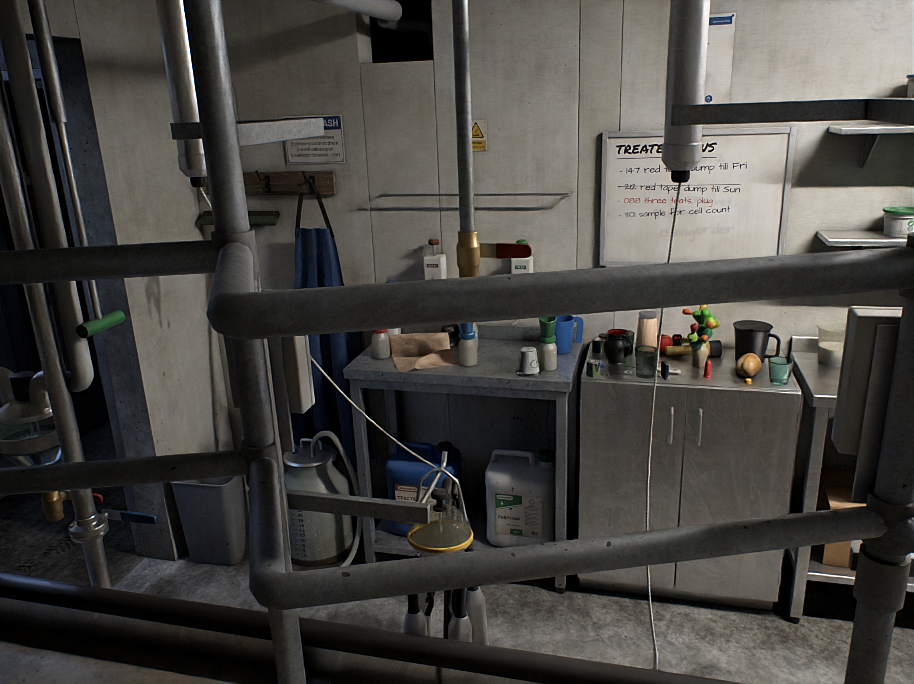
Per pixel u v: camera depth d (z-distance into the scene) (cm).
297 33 289.2
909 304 84.8
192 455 114.5
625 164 272.3
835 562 262.0
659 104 264.5
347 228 309.5
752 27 249.8
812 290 80.4
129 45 276.7
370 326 74.8
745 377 255.2
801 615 264.7
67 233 427.2
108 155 268.5
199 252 103.3
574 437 306.8
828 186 259.0
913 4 236.6
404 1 611.9
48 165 128.6
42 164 127.6
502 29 269.9
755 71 253.7
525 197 286.8
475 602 142.5
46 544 334.8
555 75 270.2
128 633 145.0
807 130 255.3
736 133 259.2
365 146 296.7
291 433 116.5
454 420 325.0
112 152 270.4
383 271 311.4
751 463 252.5
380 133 293.3
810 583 288.3
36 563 320.8
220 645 139.7
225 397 350.6
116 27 269.6
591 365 259.7
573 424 305.1
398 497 302.3
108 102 267.3
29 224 130.1
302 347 114.0
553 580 296.1
